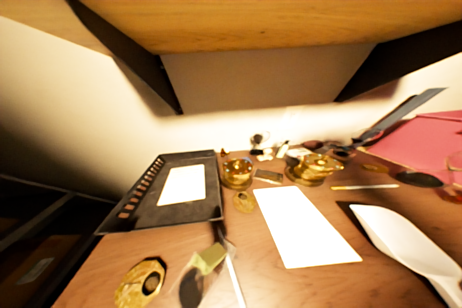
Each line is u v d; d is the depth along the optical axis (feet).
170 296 0.490
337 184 0.981
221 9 0.369
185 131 1.284
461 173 1.088
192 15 0.387
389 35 0.679
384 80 0.823
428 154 1.238
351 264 0.541
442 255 0.494
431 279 0.451
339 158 1.259
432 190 0.869
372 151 1.690
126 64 0.443
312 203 0.837
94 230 2.276
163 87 0.778
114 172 1.829
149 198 0.964
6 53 0.654
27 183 1.555
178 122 1.174
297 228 0.691
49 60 0.697
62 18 0.358
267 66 0.850
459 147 1.070
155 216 0.814
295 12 0.410
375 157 1.296
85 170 1.695
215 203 0.878
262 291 0.486
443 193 0.840
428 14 0.485
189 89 0.922
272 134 1.489
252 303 0.460
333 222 0.712
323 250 0.591
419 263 0.505
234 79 0.898
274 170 1.205
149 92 0.908
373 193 0.879
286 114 1.225
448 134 1.107
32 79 0.762
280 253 0.593
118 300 0.472
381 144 1.579
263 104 1.110
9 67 0.703
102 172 1.790
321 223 0.707
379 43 0.799
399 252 0.563
